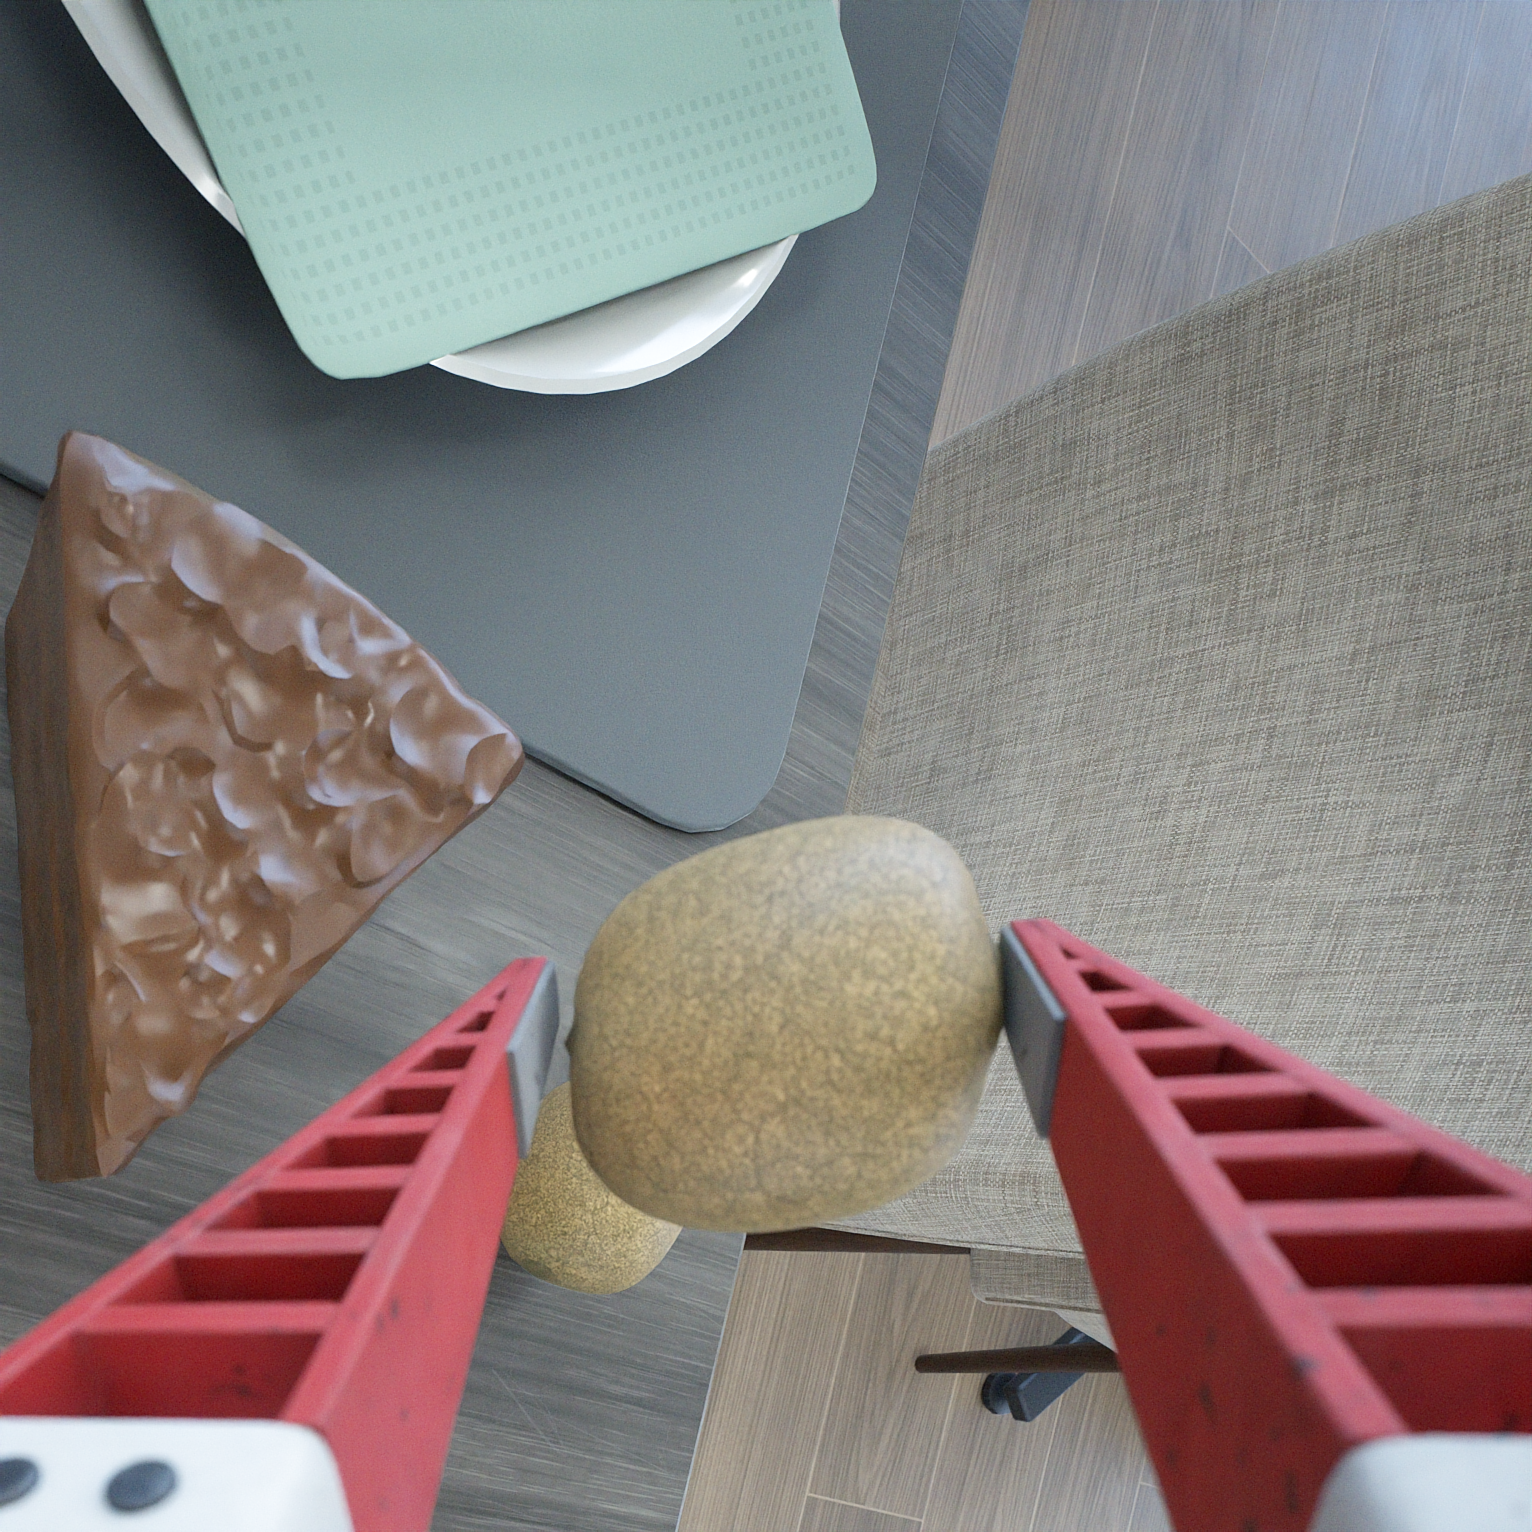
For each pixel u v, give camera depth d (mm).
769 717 315
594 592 289
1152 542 590
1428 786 499
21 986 245
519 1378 306
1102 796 591
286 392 253
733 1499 1315
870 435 325
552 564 284
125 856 188
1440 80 1614
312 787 199
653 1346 323
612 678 293
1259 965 520
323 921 204
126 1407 93
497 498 276
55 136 230
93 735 185
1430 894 488
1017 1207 553
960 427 1310
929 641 679
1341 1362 67
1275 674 546
